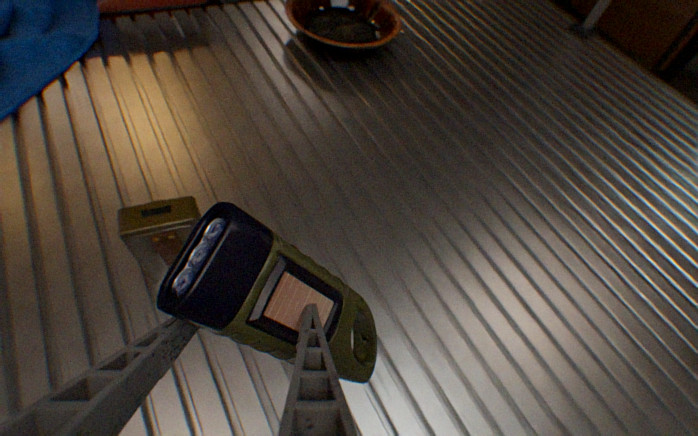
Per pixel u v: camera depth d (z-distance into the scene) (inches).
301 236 19.43
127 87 23.60
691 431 16.84
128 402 4.51
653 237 23.27
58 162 19.71
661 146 28.90
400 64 29.95
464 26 34.82
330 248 19.30
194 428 14.43
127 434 13.62
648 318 19.87
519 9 38.67
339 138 23.94
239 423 14.75
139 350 5.08
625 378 17.77
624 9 38.31
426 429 15.65
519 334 18.59
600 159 26.81
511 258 20.99
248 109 24.16
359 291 18.19
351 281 18.43
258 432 14.28
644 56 38.93
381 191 21.98
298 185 21.29
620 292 20.54
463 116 27.18
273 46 28.44
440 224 21.30
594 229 23.19
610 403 16.99
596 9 35.95
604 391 17.26
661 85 34.26
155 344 5.24
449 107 27.53
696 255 22.97
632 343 19.24
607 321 19.38
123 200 19.55
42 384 14.08
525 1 40.00
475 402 16.56
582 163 26.54
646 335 19.27
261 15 30.90
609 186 25.45
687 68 96.74
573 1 43.49
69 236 18.00
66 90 23.29
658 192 25.75
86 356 14.83
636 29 38.22
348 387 15.67
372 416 15.19
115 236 17.86
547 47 35.28
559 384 17.35
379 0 31.33
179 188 20.50
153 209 13.69
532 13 38.61
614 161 27.16
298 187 21.21
